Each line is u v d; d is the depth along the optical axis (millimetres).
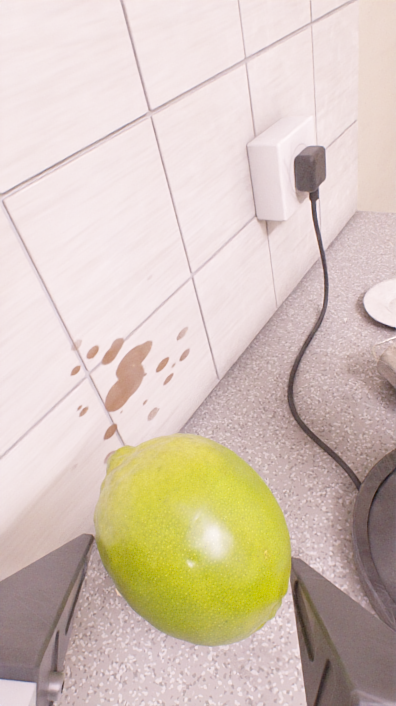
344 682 103
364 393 492
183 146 400
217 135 435
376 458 431
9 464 332
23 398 327
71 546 146
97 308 364
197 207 436
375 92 750
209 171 438
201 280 469
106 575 402
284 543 138
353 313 595
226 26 407
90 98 313
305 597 136
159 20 345
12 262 296
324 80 581
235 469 142
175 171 400
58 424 360
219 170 450
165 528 126
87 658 356
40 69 280
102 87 319
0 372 307
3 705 91
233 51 423
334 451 446
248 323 572
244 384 541
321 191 653
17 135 279
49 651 104
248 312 565
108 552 135
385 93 789
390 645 116
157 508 129
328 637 117
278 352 570
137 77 342
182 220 423
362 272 658
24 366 322
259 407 510
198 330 486
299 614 141
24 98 277
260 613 130
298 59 519
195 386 508
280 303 634
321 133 610
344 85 632
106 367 388
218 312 509
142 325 414
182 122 392
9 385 316
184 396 495
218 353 530
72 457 381
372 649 113
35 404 337
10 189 287
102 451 409
